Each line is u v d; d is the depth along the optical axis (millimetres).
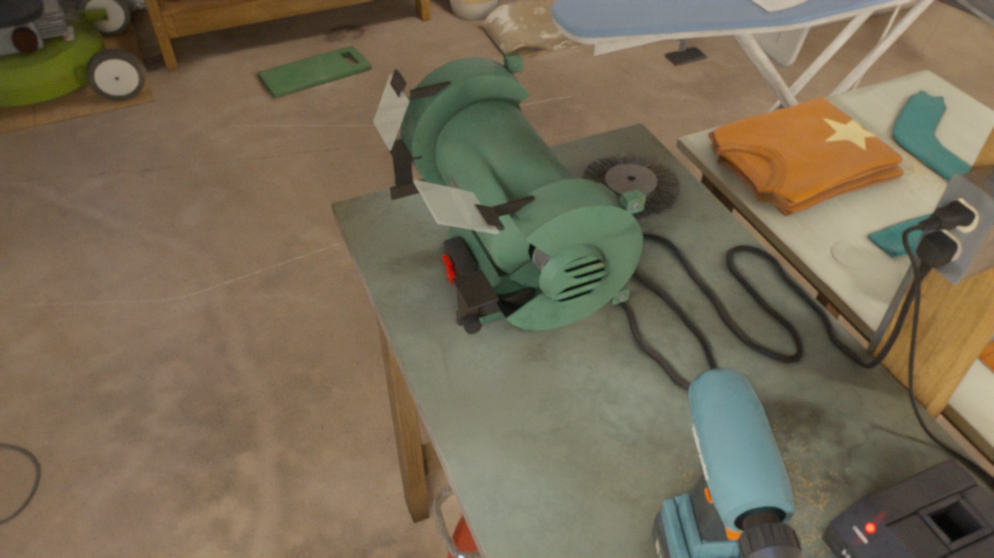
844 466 901
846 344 1027
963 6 3475
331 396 2026
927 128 1459
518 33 3227
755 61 1883
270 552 1734
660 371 995
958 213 763
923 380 954
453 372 994
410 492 1685
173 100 2986
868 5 1616
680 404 960
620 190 1221
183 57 3205
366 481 1855
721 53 3228
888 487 809
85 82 2946
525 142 963
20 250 2409
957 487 809
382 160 2727
